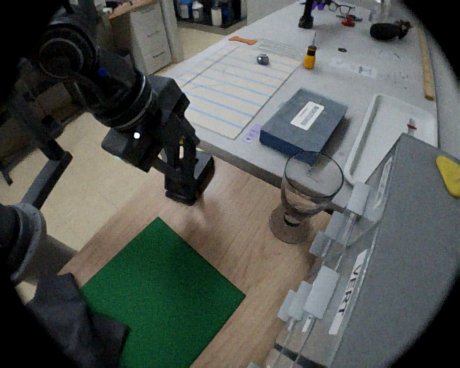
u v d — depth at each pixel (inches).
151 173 61.95
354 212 7.86
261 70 26.08
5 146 68.91
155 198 15.66
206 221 14.50
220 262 12.89
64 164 18.87
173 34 91.29
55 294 10.92
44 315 9.37
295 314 8.19
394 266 4.73
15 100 13.15
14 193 58.78
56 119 73.18
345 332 4.07
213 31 123.97
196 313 11.24
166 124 9.05
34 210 14.39
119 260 12.98
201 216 14.72
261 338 10.48
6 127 66.72
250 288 11.99
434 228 5.21
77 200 57.00
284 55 28.71
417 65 28.29
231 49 29.81
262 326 10.82
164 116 9.14
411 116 20.59
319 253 12.24
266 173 17.24
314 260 12.79
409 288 4.39
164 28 88.14
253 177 16.57
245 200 15.38
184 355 10.02
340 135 19.11
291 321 9.41
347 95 22.87
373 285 4.51
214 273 12.49
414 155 6.77
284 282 12.12
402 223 5.36
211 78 25.20
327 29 35.39
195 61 28.15
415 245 4.98
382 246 5.03
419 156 6.74
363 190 8.39
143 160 9.72
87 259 13.02
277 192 15.72
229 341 10.43
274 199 15.37
